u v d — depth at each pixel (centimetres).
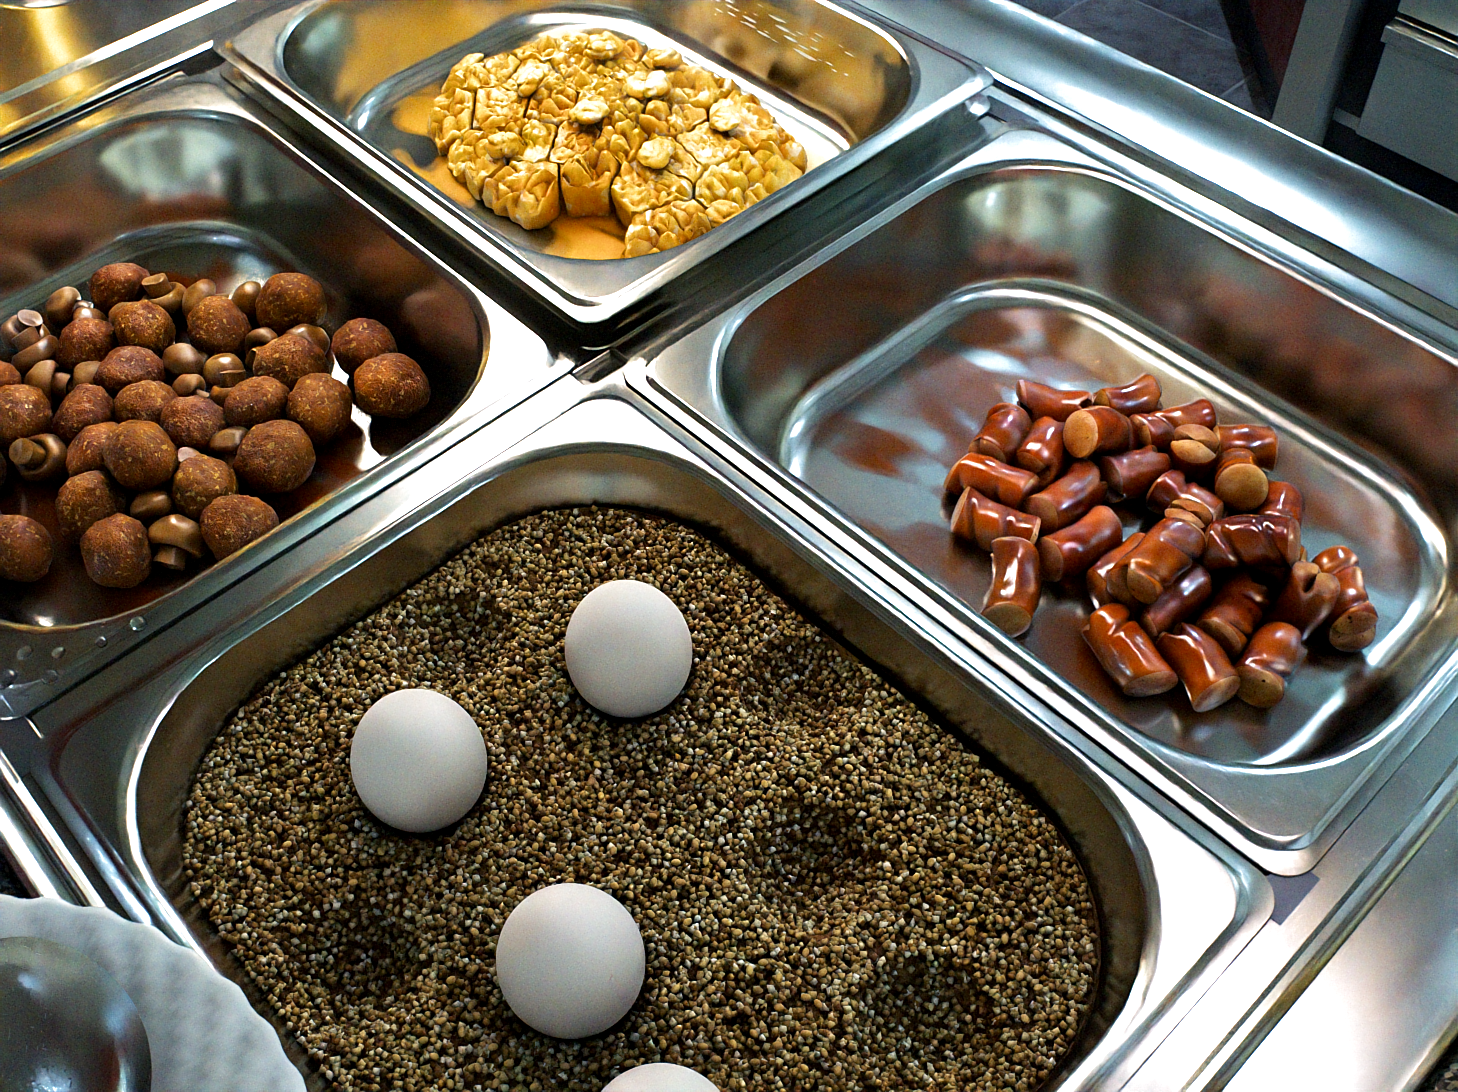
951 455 63.0
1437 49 176.8
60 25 78.0
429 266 63.3
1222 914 42.2
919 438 63.8
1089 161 66.7
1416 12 178.8
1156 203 64.8
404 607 53.7
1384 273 60.8
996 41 74.1
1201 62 227.3
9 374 65.4
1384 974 41.0
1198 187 65.5
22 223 70.4
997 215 67.8
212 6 79.0
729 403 58.4
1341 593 55.0
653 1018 43.1
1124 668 53.4
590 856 46.7
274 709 50.7
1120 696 54.6
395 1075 41.9
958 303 69.1
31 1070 39.6
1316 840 43.8
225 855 46.9
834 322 64.6
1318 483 61.4
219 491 59.9
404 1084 41.8
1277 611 55.3
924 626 49.7
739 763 48.5
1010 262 69.0
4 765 46.7
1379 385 60.2
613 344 59.7
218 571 52.0
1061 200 67.3
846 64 74.5
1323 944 41.3
